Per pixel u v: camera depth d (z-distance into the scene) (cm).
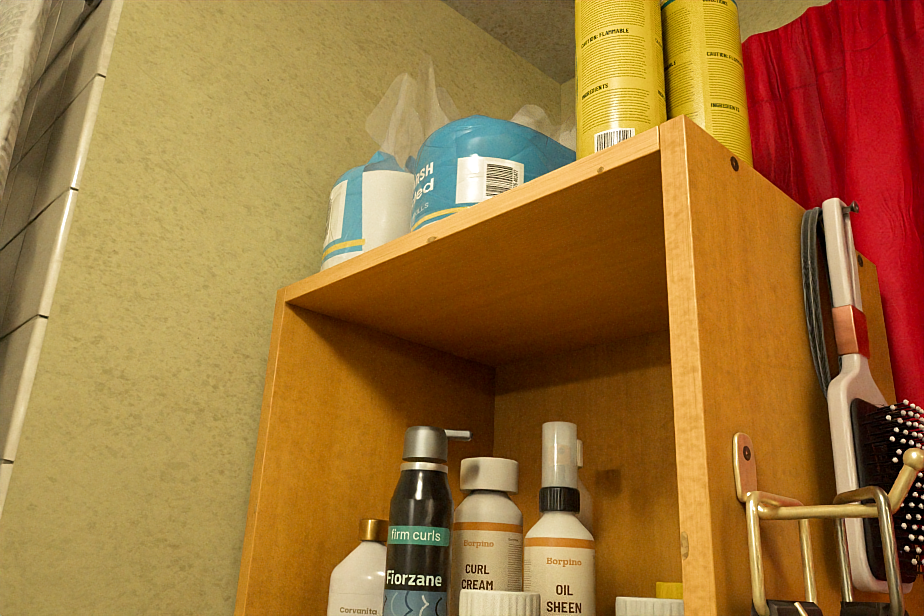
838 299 47.6
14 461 54.9
